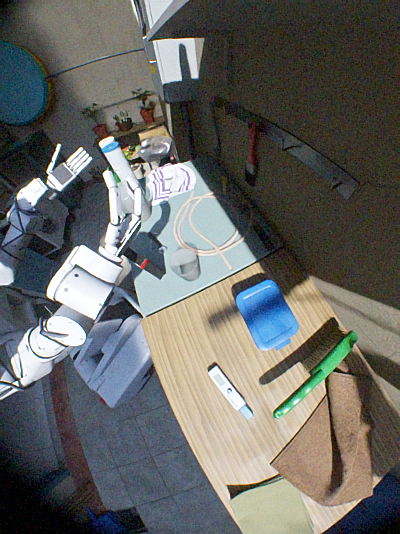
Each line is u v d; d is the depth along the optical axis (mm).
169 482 475
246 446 228
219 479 184
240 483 179
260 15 137
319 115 225
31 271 895
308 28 147
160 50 388
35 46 598
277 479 180
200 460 208
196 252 484
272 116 322
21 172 1104
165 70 453
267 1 90
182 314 395
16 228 313
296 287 438
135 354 640
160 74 457
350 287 325
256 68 277
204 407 277
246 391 299
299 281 448
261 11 121
